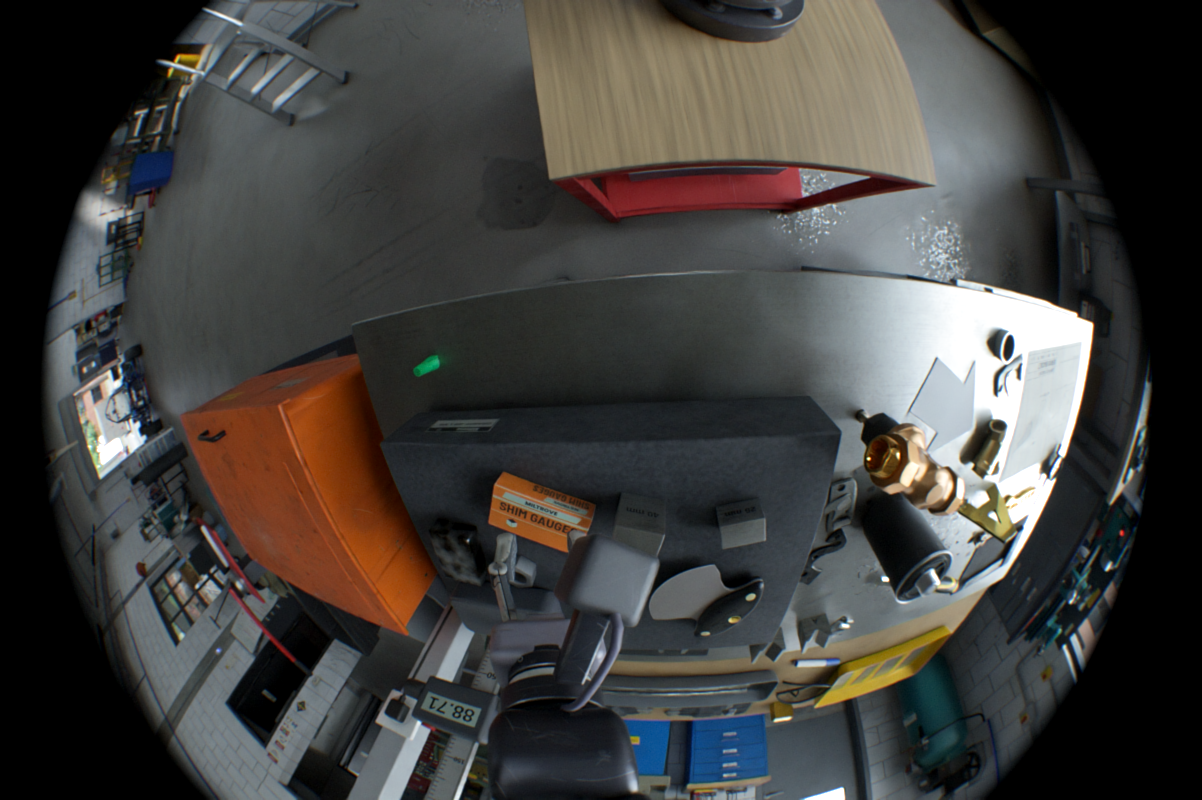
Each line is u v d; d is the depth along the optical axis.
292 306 1.343
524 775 0.070
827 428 0.233
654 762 1.241
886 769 0.958
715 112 0.326
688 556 0.292
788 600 0.303
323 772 2.477
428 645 0.552
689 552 0.290
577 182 0.431
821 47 0.239
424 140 0.978
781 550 0.277
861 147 0.297
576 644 0.104
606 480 0.272
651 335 0.308
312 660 3.064
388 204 1.094
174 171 1.007
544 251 1.105
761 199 0.806
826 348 0.284
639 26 0.282
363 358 0.366
